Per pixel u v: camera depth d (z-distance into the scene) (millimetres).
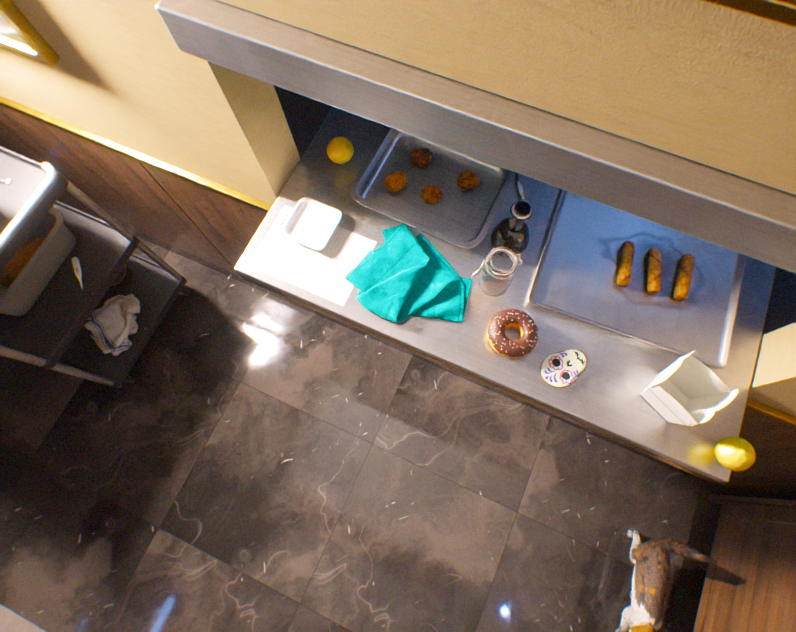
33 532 1813
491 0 467
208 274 2139
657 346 989
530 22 470
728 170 527
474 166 1146
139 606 1728
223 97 836
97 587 1750
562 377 974
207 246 1807
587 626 1682
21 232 1238
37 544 1799
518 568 1743
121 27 777
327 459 1877
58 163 1645
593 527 1782
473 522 1795
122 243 1630
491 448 1878
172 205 1515
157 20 720
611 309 1023
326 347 2021
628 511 1797
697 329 1006
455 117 575
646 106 499
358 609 1711
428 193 1108
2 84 1235
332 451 1886
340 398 1952
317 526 1801
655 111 500
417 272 1040
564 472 1845
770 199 520
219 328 2057
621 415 957
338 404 1944
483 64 539
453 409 1929
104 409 1956
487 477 1845
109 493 1852
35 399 1974
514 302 1037
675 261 1056
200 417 1938
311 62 597
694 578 1723
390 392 1956
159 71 849
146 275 1978
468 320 1026
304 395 1959
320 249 1064
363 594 1726
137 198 1617
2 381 2001
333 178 1145
